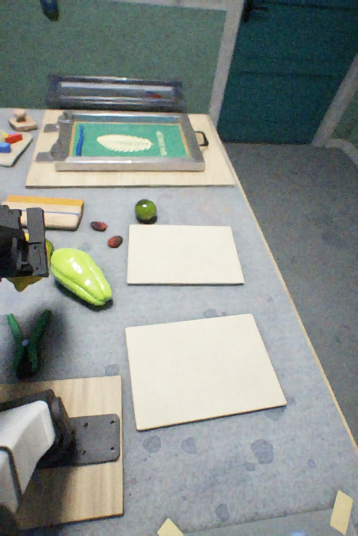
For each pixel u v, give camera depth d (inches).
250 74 93.92
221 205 34.45
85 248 28.62
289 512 17.38
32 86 86.38
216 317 25.14
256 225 32.86
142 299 25.61
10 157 35.46
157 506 17.02
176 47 82.61
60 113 44.01
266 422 20.31
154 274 26.81
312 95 101.89
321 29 86.29
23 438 10.80
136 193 34.48
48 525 16.14
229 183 36.52
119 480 17.23
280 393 21.16
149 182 35.24
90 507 16.38
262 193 93.70
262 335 24.45
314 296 70.14
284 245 79.95
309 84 98.70
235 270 27.92
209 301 26.08
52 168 35.37
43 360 21.62
